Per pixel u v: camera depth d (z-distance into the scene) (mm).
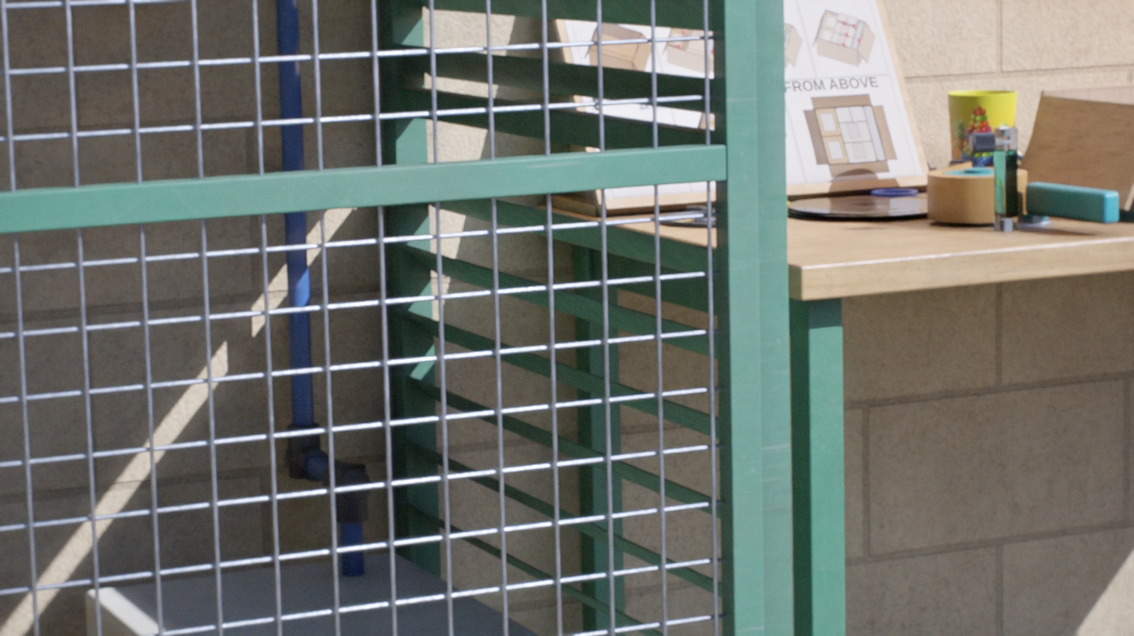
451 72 3141
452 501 3360
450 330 3137
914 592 3646
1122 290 3722
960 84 3579
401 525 3315
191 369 3205
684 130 2563
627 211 3219
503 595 2384
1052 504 3718
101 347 3159
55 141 3108
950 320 3617
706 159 2400
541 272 3371
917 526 3635
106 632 2975
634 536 3467
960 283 2849
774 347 2482
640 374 3443
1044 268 2888
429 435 3291
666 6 2599
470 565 3380
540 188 2339
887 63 3427
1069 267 2901
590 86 2792
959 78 3578
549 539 3419
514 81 2985
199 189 2218
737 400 2441
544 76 2340
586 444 3350
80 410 3158
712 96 2411
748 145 2415
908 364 3599
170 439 3205
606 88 2758
